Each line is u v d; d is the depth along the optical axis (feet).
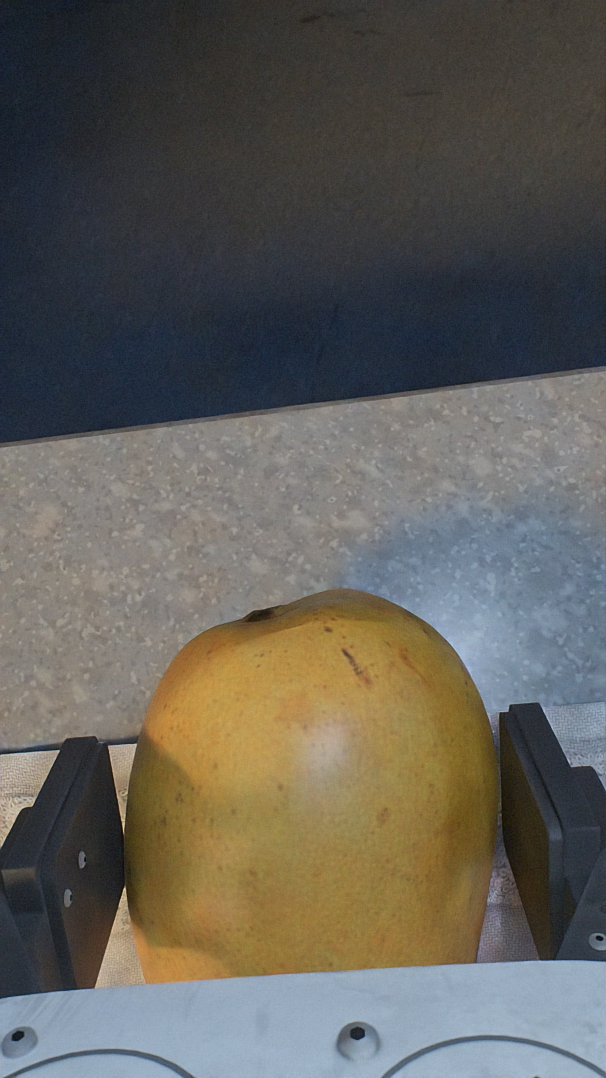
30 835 0.462
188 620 0.738
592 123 3.883
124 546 0.756
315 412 0.752
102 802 0.539
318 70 4.105
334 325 3.894
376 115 4.029
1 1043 0.321
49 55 4.314
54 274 4.119
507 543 0.713
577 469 0.715
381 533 0.728
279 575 0.734
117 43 4.274
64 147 4.221
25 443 0.786
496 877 0.661
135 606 0.746
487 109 3.960
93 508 0.765
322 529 0.735
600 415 0.719
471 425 0.732
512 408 0.730
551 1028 0.303
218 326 3.967
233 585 0.738
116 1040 0.315
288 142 4.067
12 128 4.276
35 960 0.431
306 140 4.056
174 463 0.762
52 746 0.736
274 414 0.757
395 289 3.882
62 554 0.762
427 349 3.819
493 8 4.036
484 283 3.832
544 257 3.815
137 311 4.032
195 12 4.243
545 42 3.975
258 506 0.746
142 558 0.752
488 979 0.329
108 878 0.538
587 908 0.390
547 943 0.460
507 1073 0.286
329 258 3.948
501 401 0.732
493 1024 0.306
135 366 3.990
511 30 4.006
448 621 0.709
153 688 0.733
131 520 0.759
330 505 0.738
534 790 0.466
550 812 0.448
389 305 3.874
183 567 0.746
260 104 4.117
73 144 4.217
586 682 0.688
